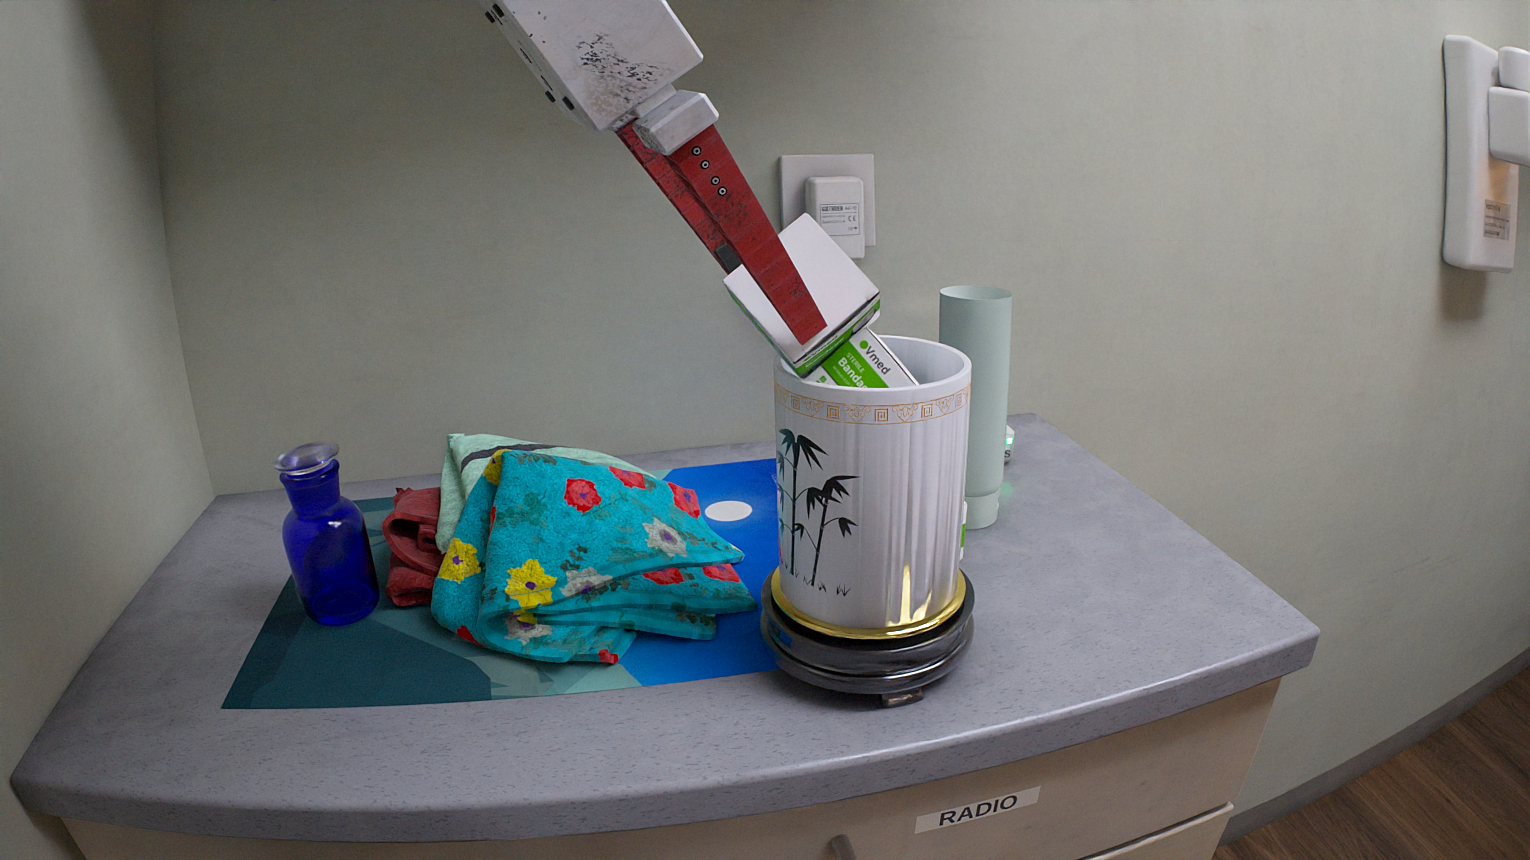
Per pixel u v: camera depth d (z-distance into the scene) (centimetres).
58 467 43.9
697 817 37.9
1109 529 58.2
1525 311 96.3
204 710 40.2
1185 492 90.4
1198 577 50.8
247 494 70.0
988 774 42.0
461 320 70.2
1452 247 84.8
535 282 70.3
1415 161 82.1
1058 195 75.7
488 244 68.5
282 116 61.0
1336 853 110.5
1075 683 42.1
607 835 38.9
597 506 52.1
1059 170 74.9
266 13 57.4
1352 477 96.5
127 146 53.3
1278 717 110.7
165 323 62.2
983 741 39.5
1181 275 80.9
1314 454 93.3
